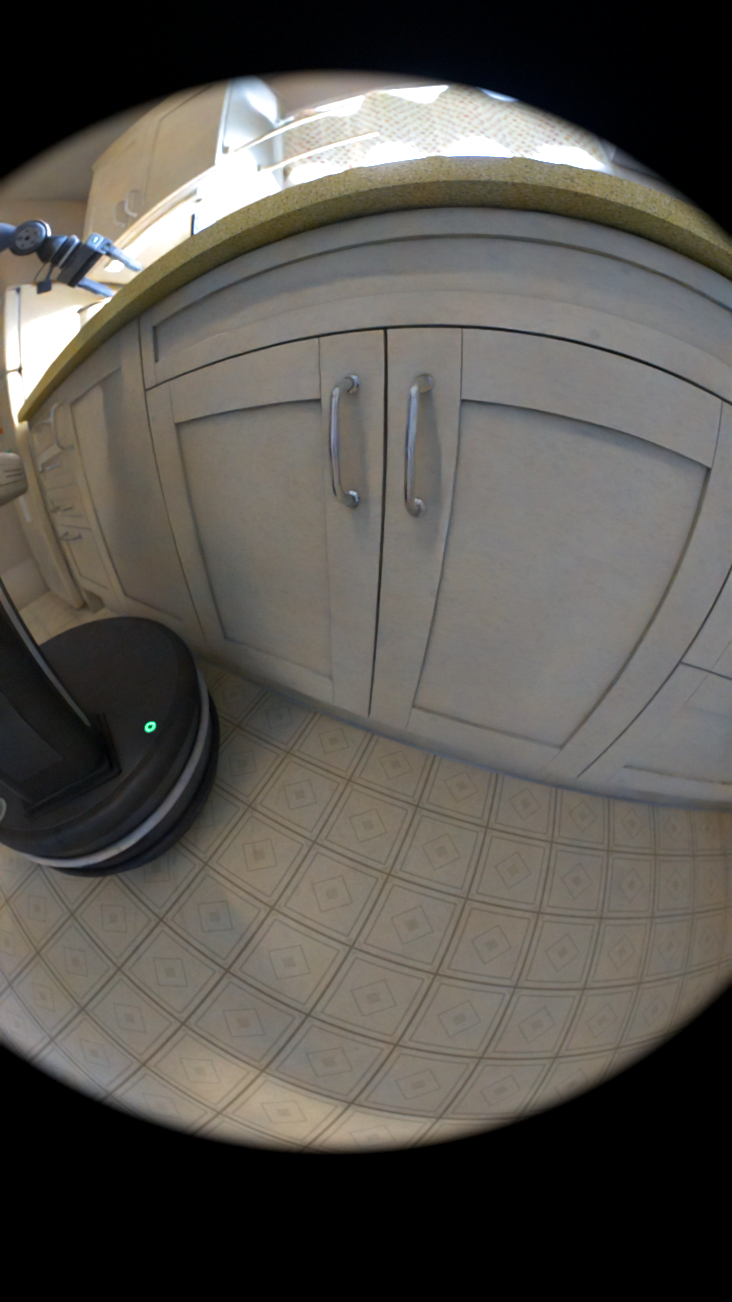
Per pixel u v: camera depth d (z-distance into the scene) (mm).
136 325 293
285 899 375
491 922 304
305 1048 136
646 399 132
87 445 524
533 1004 144
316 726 693
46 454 649
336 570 392
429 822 487
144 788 330
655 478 167
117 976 188
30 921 203
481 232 109
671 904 173
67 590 1022
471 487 268
